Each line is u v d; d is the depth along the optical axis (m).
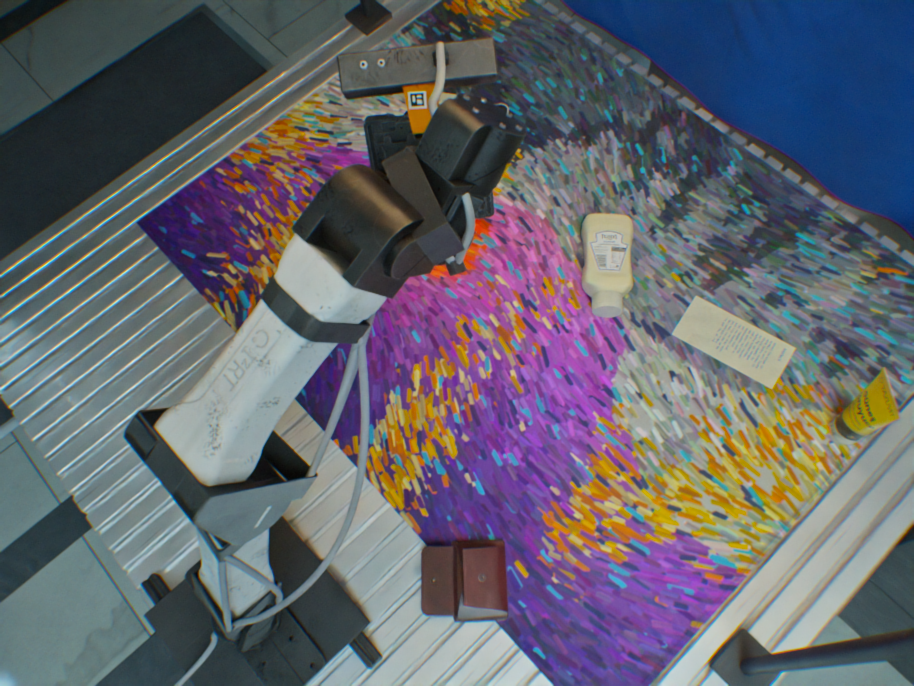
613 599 0.954
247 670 0.922
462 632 0.950
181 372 1.120
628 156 1.226
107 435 1.088
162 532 1.025
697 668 0.916
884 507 0.980
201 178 1.262
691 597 0.949
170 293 1.176
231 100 1.328
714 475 1.009
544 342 1.102
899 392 1.039
